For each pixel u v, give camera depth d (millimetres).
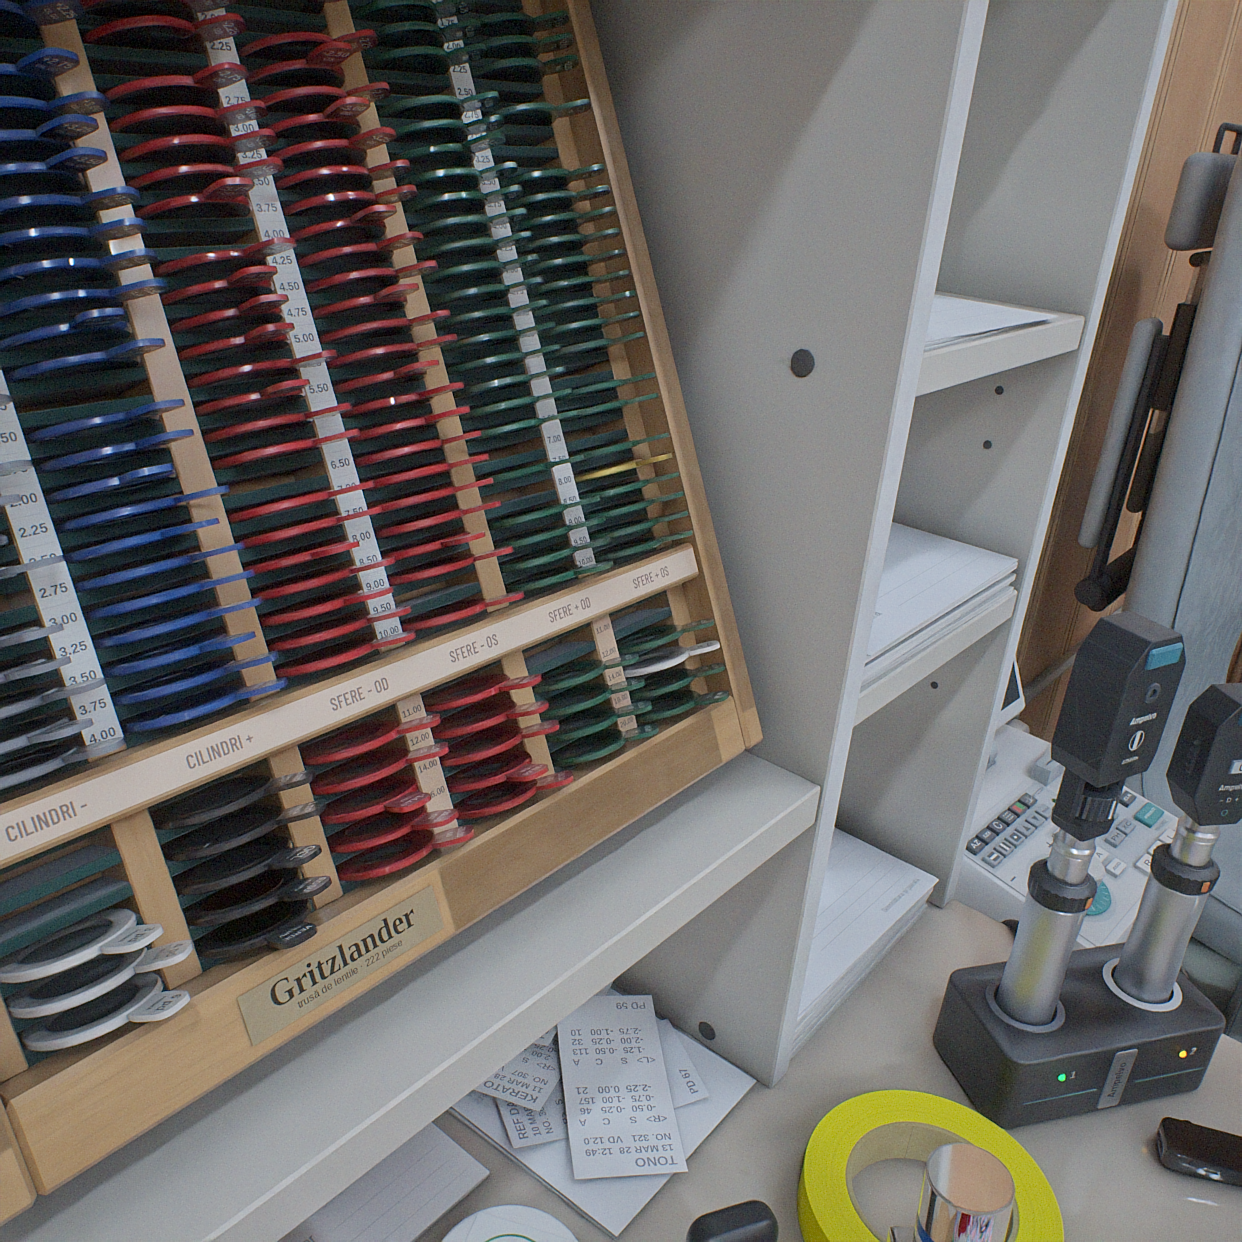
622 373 486
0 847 283
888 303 429
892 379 437
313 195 379
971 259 616
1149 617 1132
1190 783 554
